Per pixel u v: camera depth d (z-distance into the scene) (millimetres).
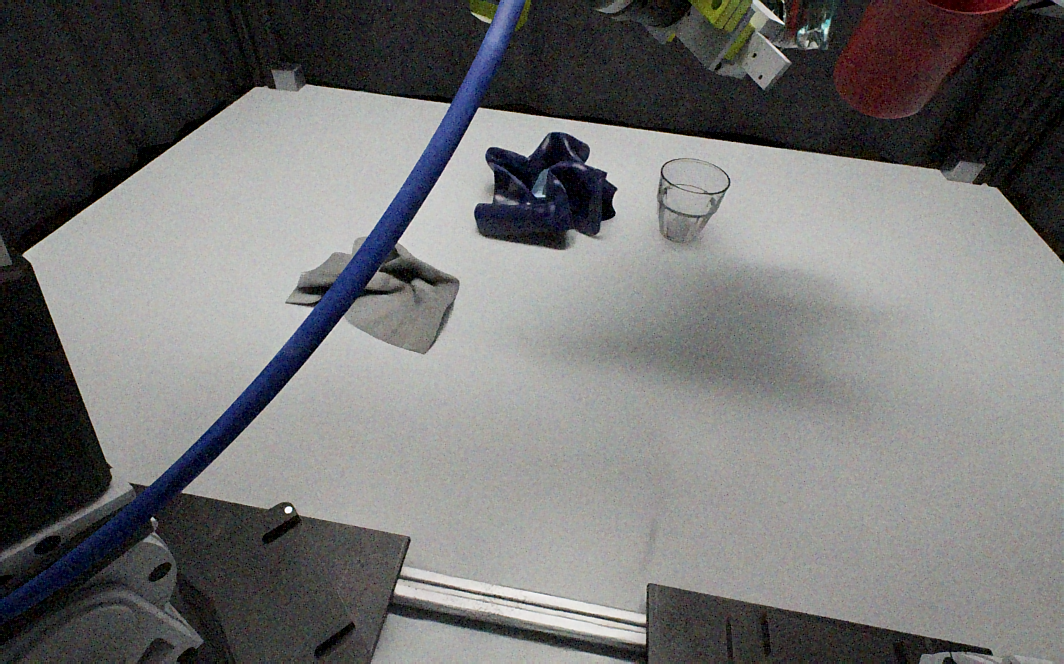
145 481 411
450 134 111
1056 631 377
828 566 399
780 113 879
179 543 356
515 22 122
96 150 686
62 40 608
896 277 659
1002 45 751
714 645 333
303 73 932
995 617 381
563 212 623
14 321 130
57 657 181
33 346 136
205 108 843
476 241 656
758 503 432
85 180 666
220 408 462
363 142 813
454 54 893
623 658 348
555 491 428
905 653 328
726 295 614
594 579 382
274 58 910
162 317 533
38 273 566
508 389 497
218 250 612
